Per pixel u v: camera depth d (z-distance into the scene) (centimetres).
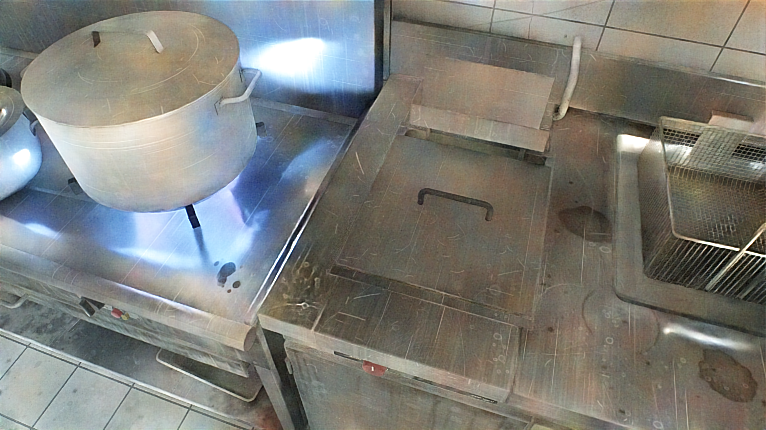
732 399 58.1
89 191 80.2
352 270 70.3
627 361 61.4
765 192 81.3
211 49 77.5
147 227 83.3
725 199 80.2
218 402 122.1
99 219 84.4
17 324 135.8
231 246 80.7
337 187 81.5
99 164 72.5
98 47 75.7
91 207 86.3
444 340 63.3
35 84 72.0
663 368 60.8
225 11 100.6
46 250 79.9
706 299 67.4
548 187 81.0
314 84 107.3
